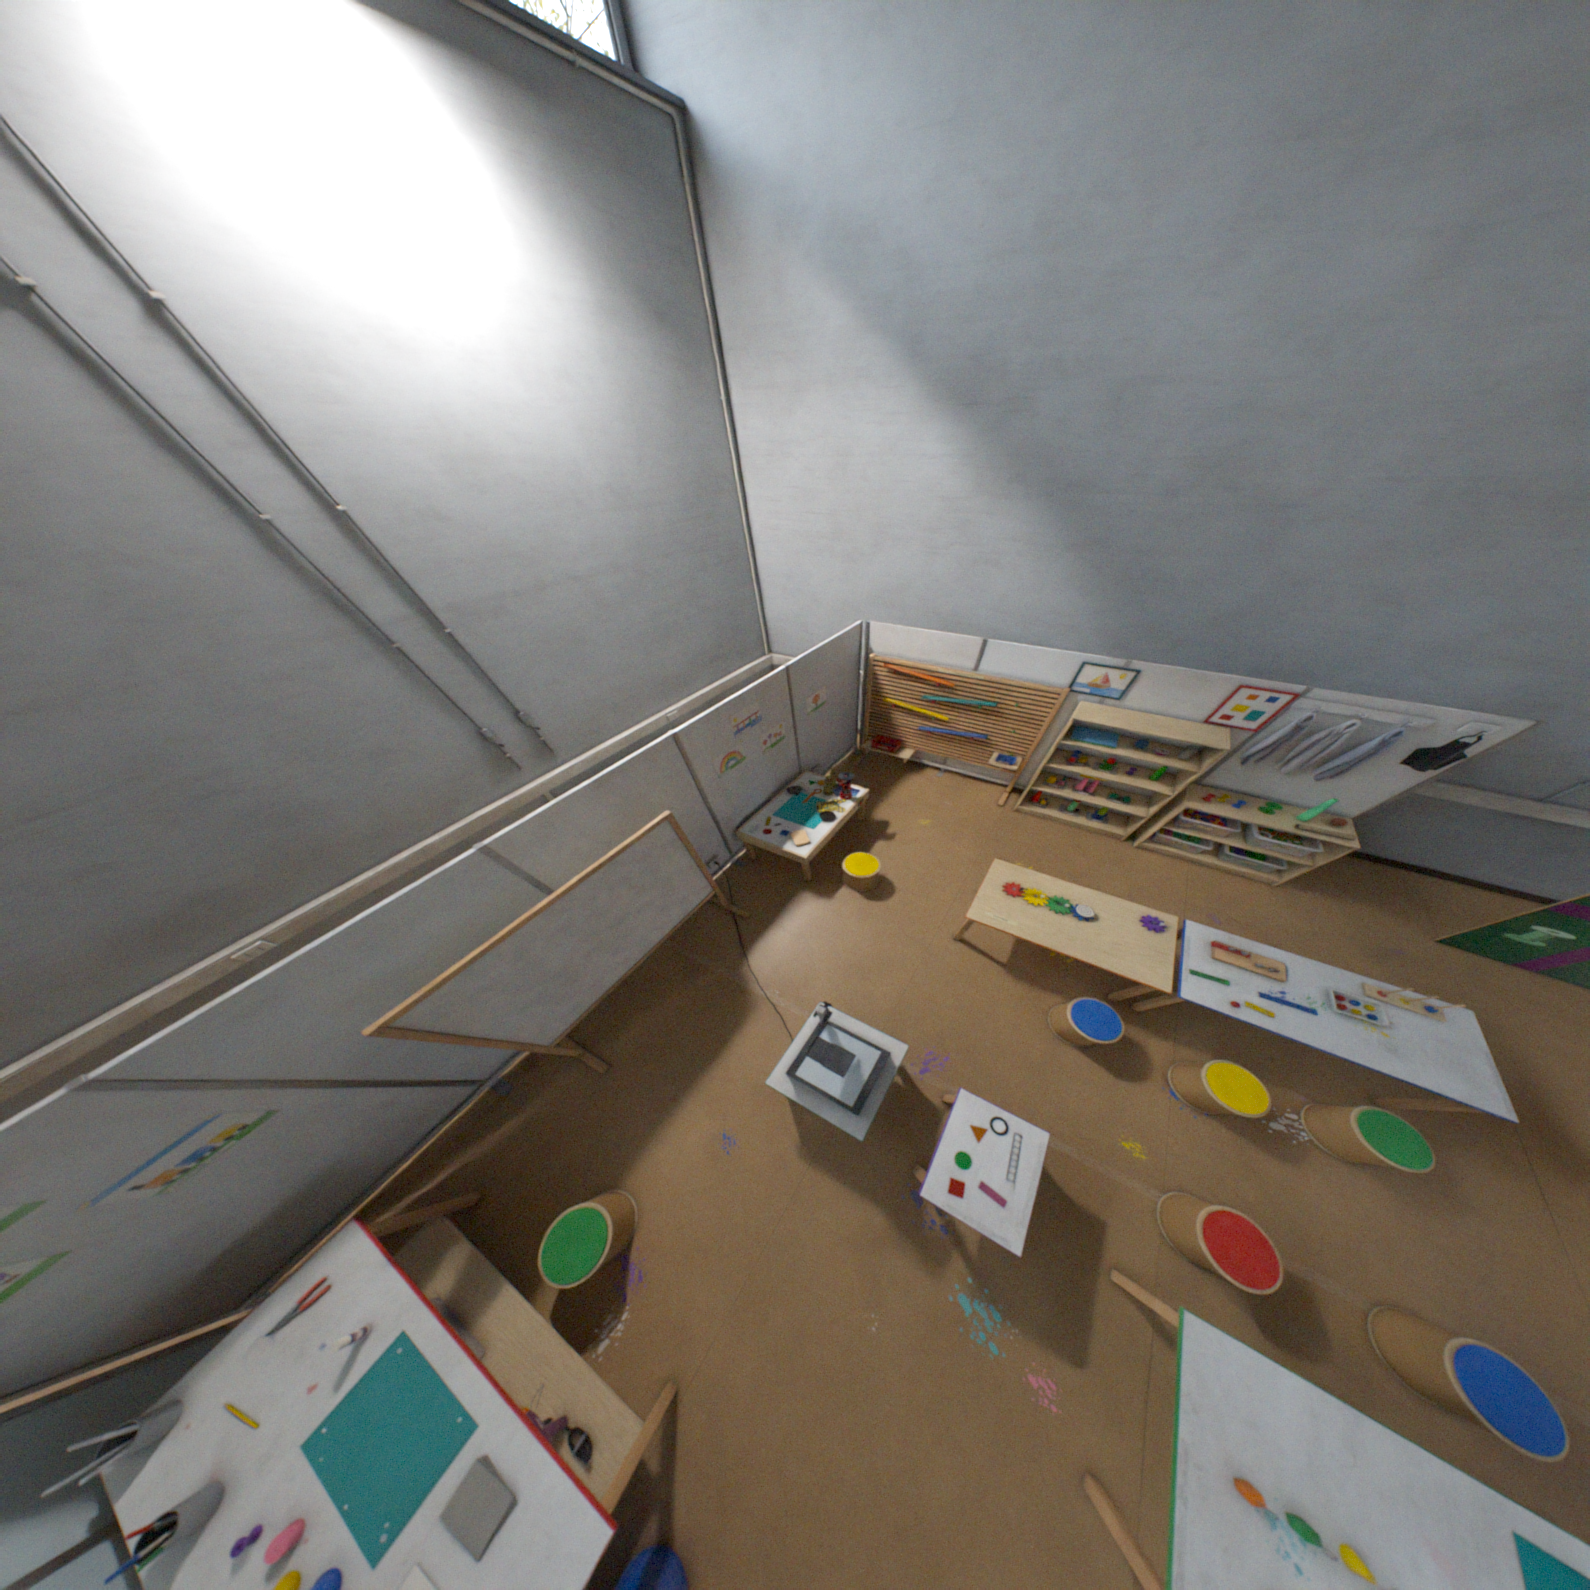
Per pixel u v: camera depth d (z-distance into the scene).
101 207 1.176
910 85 1.746
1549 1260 1.852
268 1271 1.796
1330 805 2.797
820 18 1.718
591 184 1.916
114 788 1.630
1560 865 2.917
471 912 1.790
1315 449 2.012
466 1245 1.828
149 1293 1.460
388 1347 1.339
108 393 1.295
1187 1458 1.249
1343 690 2.686
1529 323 1.580
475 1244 1.954
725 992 2.792
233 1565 1.087
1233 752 2.981
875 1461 1.528
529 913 1.708
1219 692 2.727
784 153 2.016
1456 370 1.711
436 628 2.200
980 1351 1.703
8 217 1.099
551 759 3.085
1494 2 1.250
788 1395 1.635
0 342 1.154
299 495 1.664
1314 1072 2.391
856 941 3.044
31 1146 1.078
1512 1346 1.686
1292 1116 2.244
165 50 1.153
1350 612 2.394
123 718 1.576
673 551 3.109
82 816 1.601
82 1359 1.388
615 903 2.132
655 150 2.036
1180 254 1.776
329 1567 1.083
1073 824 3.821
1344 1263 1.857
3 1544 1.075
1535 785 2.636
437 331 1.754
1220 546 2.416
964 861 3.569
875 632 3.500
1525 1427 1.399
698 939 3.081
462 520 2.088
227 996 1.261
